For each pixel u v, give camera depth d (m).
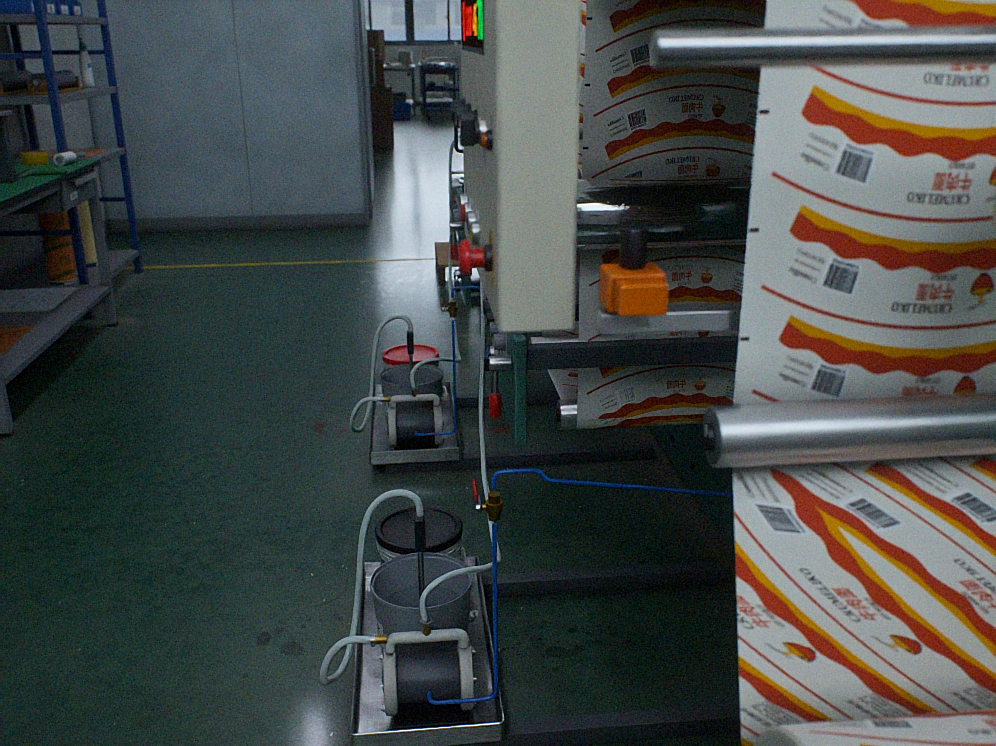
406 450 2.945
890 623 0.946
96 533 2.641
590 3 1.538
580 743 1.839
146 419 3.422
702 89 1.606
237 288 5.182
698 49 0.585
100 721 1.918
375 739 1.761
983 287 0.901
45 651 2.137
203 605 2.303
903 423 0.879
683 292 1.725
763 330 0.893
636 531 2.626
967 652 0.955
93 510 2.769
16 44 5.064
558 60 0.878
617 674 2.043
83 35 6.209
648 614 2.252
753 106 1.625
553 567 2.453
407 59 15.706
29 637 2.187
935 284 0.895
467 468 3.008
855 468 0.937
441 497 2.828
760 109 0.823
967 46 0.602
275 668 2.072
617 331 0.894
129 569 2.461
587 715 1.863
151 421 3.403
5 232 4.468
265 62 6.378
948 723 0.823
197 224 6.687
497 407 1.670
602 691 1.991
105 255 4.406
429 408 3.099
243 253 6.013
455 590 2.047
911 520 0.945
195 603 2.311
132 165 6.512
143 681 2.034
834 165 0.846
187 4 6.210
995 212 0.740
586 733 1.833
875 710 0.948
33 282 4.769
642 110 1.608
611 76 1.583
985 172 0.863
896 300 0.897
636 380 1.770
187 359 4.052
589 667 2.066
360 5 6.560
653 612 2.260
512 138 0.897
